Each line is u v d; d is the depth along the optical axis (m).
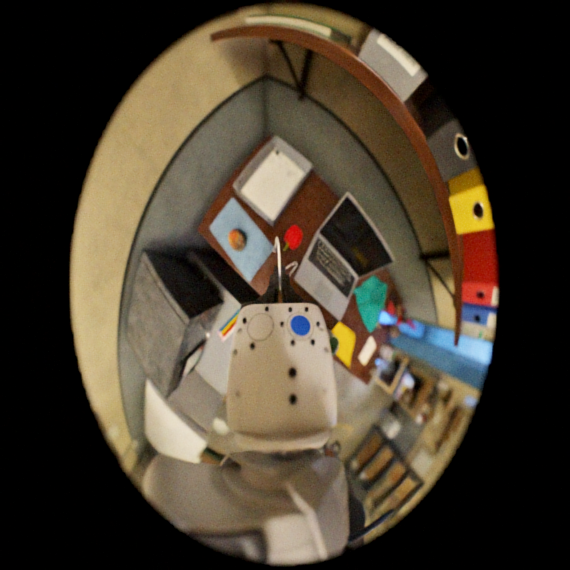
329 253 0.536
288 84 0.238
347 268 0.552
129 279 0.211
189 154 0.249
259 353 0.084
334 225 0.439
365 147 0.282
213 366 0.524
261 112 0.373
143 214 0.196
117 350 0.170
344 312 0.574
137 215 0.175
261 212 0.505
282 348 0.087
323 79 0.175
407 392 1.218
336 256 0.542
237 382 0.070
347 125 0.265
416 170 0.183
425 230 0.271
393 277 0.626
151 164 0.148
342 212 0.378
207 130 0.248
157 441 0.320
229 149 0.392
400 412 1.395
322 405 0.061
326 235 0.501
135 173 0.113
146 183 0.162
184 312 0.258
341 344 0.566
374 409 1.577
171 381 0.256
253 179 0.486
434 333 1.415
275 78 0.229
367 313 0.589
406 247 0.411
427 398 0.727
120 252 0.149
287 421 0.054
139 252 0.229
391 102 0.054
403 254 0.452
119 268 0.158
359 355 0.599
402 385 1.070
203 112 0.189
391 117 0.141
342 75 0.134
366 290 0.572
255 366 0.078
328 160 0.442
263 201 0.495
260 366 0.078
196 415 0.475
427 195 0.193
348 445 1.542
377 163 0.291
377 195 0.386
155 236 0.279
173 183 0.256
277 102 0.325
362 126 0.233
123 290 0.190
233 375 0.074
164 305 0.246
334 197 0.552
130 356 0.257
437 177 0.063
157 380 0.239
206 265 0.545
